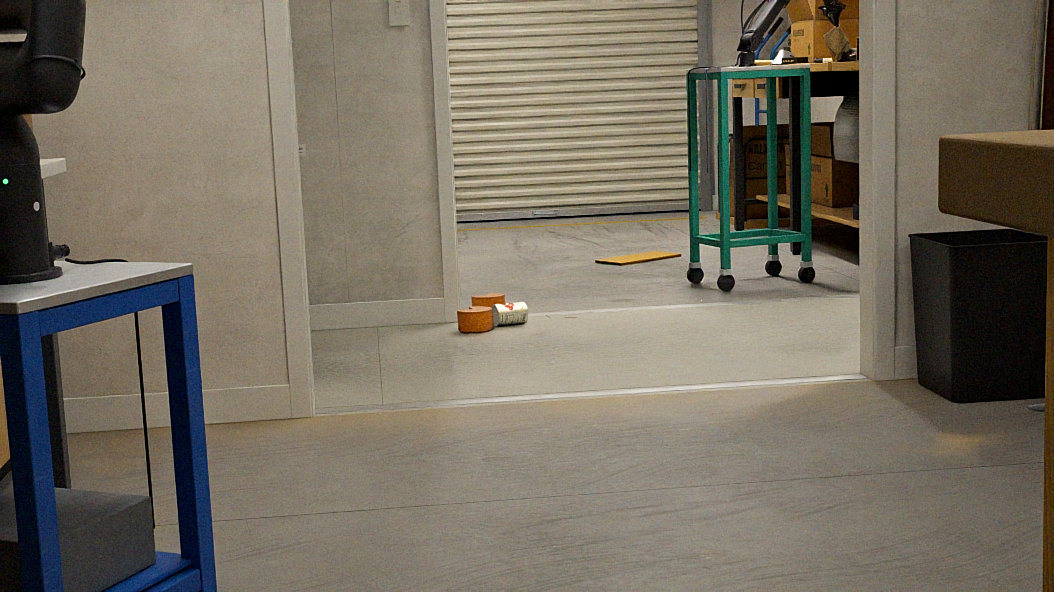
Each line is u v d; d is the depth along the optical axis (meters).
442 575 2.598
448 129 5.184
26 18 1.836
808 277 5.897
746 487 3.066
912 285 3.944
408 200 5.221
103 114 3.701
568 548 2.717
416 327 5.221
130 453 3.569
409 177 5.208
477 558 2.681
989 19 3.929
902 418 3.606
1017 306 3.700
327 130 5.150
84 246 3.746
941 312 3.757
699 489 3.065
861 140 4.026
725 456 3.317
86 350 3.787
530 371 4.360
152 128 3.720
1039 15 3.943
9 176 1.873
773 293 5.672
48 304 1.762
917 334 3.941
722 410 3.764
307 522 2.945
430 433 3.644
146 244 3.763
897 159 3.959
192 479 2.048
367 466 3.355
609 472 3.222
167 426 3.830
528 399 3.976
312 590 2.549
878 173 3.945
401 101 5.164
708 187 9.031
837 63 5.870
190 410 2.034
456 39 8.754
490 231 8.391
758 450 3.358
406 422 3.772
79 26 1.875
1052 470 0.634
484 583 2.548
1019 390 3.746
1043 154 0.551
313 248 5.208
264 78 3.733
